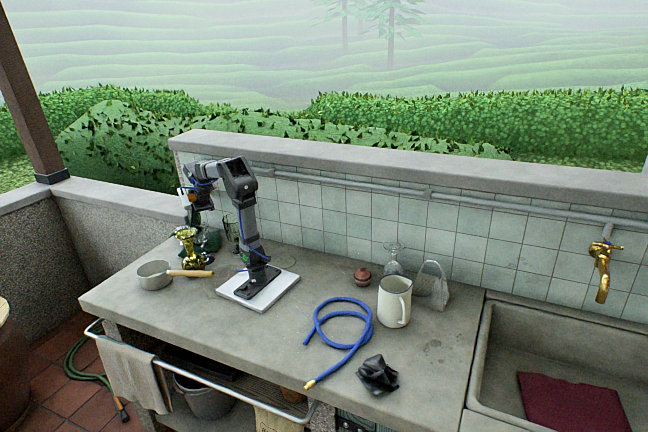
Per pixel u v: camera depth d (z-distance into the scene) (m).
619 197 1.102
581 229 1.188
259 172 1.590
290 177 1.560
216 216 1.839
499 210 1.266
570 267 1.251
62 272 2.489
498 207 1.246
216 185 1.752
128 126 2.720
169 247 1.743
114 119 2.808
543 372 1.297
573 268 1.248
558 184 1.165
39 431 1.901
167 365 1.295
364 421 1.134
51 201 2.360
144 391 1.420
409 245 1.464
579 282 1.260
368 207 1.468
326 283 1.471
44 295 2.416
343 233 1.569
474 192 1.275
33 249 2.316
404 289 1.287
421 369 1.115
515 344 1.372
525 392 1.219
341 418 1.167
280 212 1.662
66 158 2.829
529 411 1.167
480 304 1.337
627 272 1.187
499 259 1.339
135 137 2.600
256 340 1.238
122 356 1.375
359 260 1.591
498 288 1.387
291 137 2.303
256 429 1.602
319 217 1.586
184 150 1.727
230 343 1.232
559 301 1.315
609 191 1.111
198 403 1.660
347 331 1.254
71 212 2.368
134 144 2.586
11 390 1.813
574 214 1.158
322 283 1.472
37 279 2.364
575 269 1.247
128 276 1.567
